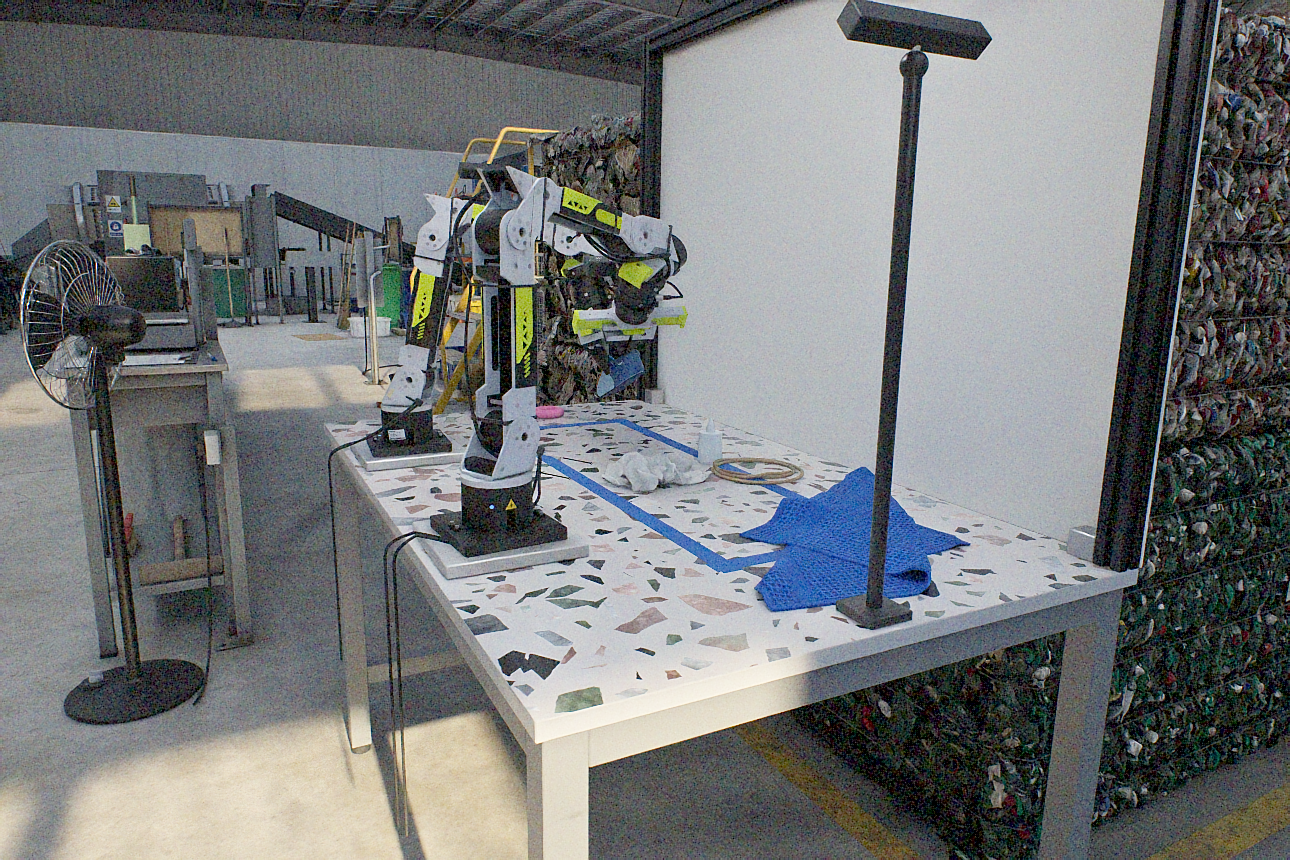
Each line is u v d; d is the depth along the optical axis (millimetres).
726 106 1858
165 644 2584
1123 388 1062
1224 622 1882
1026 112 1198
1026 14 1185
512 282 1070
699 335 2038
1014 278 1238
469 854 1714
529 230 1073
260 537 3531
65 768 1972
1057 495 1204
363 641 1996
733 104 1834
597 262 1377
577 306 1518
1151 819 1853
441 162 18722
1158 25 1027
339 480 1901
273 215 12463
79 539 3474
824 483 1484
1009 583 1048
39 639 2603
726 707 837
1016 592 1020
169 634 2650
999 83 1234
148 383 2419
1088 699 1125
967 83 1284
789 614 949
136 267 4085
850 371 1570
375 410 6252
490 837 1764
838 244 1571
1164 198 998
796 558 1074
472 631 895
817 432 1670
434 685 2368
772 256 1754
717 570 1074
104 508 3260
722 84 1865
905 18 801
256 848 1721
